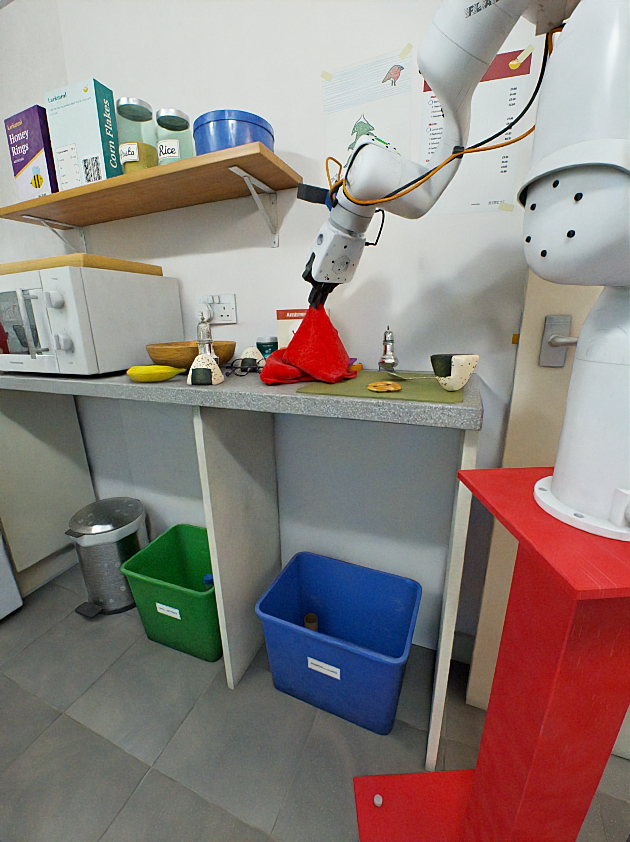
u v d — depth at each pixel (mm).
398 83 770
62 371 901
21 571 1371
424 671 1070
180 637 1120
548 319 655
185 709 973
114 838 713
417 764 838
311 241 938
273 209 949
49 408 1363
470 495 610
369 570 1083
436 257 838
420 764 838
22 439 1282
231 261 1040
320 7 784
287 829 728
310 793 788
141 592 1110
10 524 1267
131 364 980
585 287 623
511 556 806
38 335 901
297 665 944
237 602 1004
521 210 752
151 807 764
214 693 1017
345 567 1117
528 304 665
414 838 701
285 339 956
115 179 859
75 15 1013
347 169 553
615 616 344
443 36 379
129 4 944
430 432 956
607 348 301
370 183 507
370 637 1134
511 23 366
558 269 270
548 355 670
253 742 893
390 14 740
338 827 730
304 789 796
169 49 938
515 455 746
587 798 430
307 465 1132
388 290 899
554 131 254
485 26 362
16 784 799
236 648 1020
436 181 526
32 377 954
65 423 1426
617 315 301
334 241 645
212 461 844
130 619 1280
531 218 285
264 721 942
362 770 830
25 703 984
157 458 1385
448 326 869
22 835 712
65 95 944
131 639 1197
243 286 1048
